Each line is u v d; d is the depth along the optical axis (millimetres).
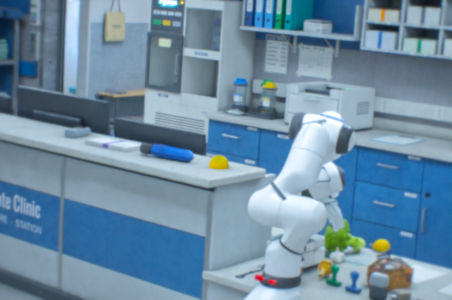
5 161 4281
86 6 10905
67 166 4027
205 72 7182
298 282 2987
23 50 8659
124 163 3714
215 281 3546
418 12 5853
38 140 4025
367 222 5959
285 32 6497
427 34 6150
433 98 6178
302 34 6413
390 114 6384
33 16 8476
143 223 3779
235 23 6816
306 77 6775
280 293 2954
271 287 2960
